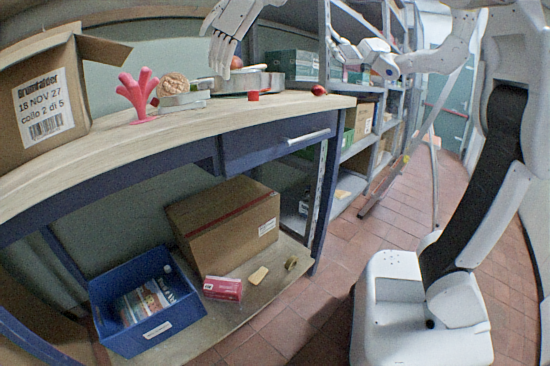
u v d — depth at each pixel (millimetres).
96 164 185
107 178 228
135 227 834
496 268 721
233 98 465
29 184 127
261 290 814
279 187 1498
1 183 132
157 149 236
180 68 715
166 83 424
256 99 402
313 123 504
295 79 841
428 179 1910
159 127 237
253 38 819
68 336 465
